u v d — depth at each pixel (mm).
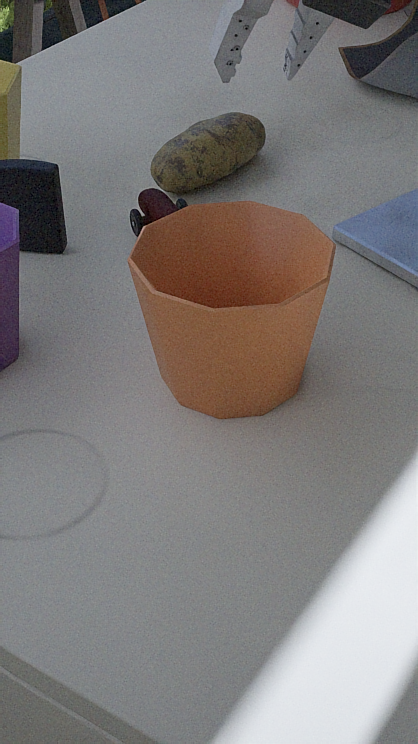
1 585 412
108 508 445
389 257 586
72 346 539
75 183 683
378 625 395
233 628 394
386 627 394
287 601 405
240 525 437
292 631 393
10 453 474
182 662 382
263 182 682
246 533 433
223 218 510
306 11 614
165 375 500
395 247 594
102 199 665
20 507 446
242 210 509
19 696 406
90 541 430
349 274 592
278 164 700
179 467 465
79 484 457
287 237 505
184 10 949
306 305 451
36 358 531
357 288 580
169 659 383
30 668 385
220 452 473
